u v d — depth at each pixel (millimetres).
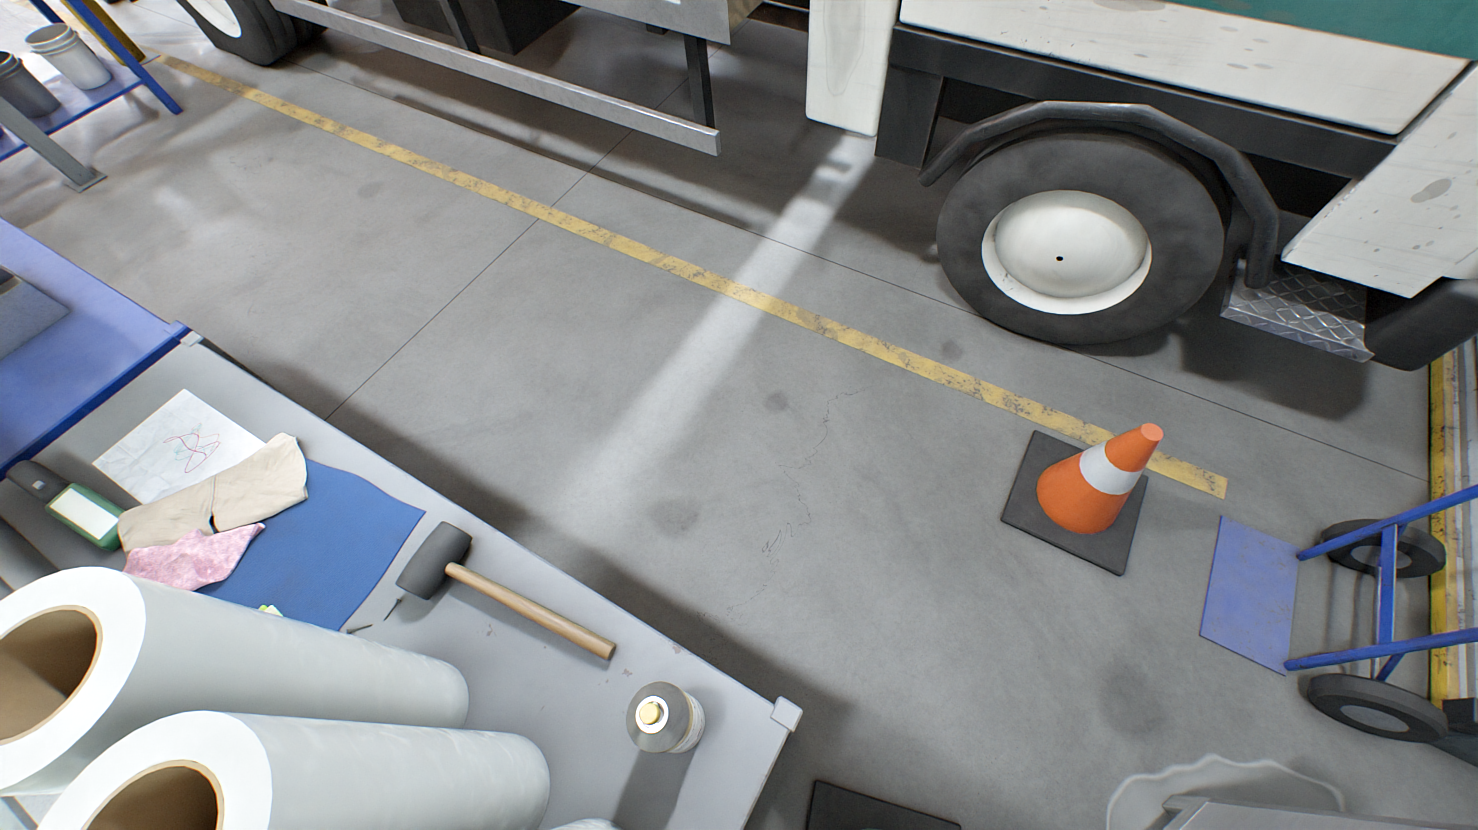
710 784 695
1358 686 1369
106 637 371
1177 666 1576
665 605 1718
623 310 2313
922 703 1557
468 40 2248
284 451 937
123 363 1070
